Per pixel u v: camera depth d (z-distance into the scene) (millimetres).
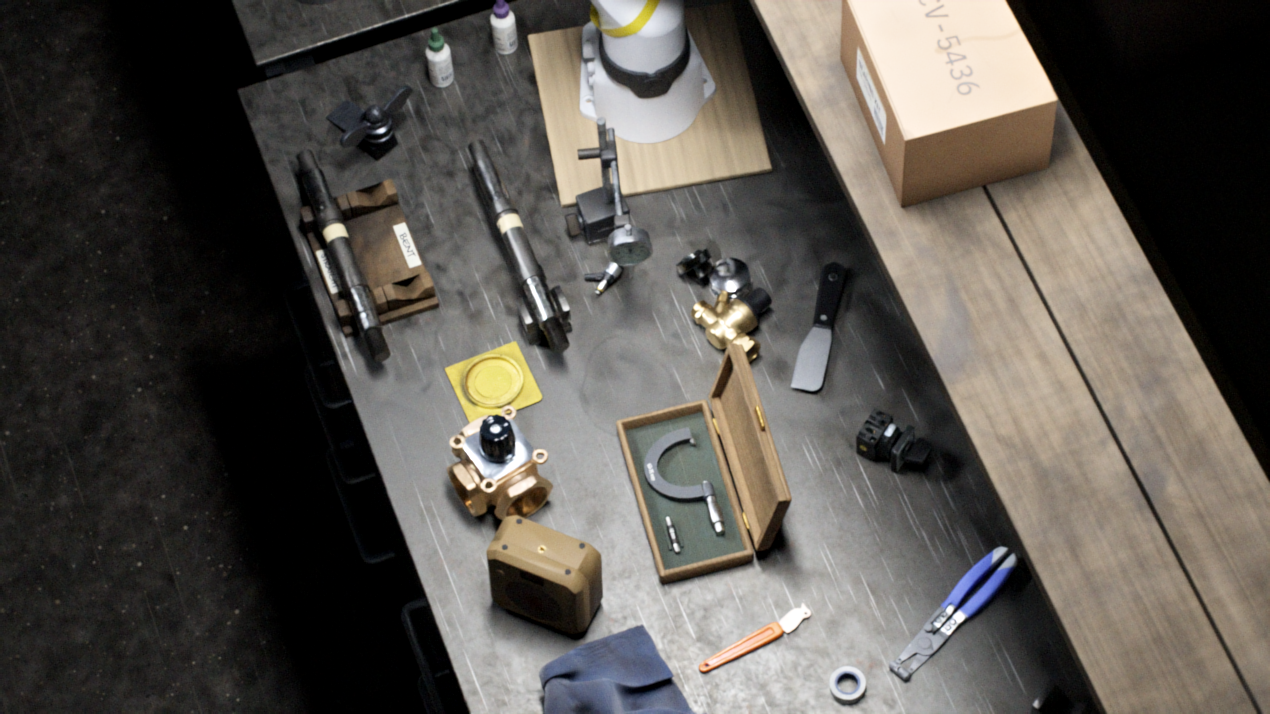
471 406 3917
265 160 4132
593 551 3666
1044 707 3618
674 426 3883
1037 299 3053
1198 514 2921
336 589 4804
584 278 4005
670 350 3952
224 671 4739
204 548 4851
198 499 4897
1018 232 3094
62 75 5344
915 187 3090
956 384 3006
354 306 3945
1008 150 3082
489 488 3783
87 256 5147
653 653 3723
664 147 4104
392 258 4028
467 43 4220
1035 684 3689
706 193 4075
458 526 3832
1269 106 2018
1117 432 2971
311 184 4043
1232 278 1951
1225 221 1973
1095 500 2934
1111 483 2942
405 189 4099
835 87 3196
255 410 4978
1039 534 2917
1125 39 1987
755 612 3754
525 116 4152
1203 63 2032
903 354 3934
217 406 4985
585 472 3864
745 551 3768
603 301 3994
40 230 5178
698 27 4205
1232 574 2887
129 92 5319
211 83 5322
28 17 5413
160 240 5157
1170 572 2891
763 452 3703
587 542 3813
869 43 3075
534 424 3903
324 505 4882
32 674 4750
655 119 4079
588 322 3979
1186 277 1952
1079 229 3093
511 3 4252
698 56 4168
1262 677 2831
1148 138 2009
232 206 5187
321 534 4856
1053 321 3051
